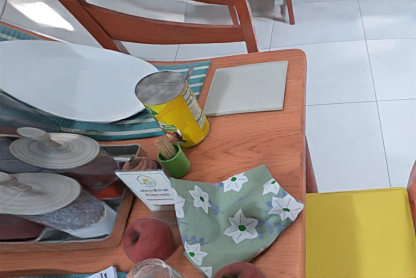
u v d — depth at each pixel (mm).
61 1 832
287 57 659
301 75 630
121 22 848
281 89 602
